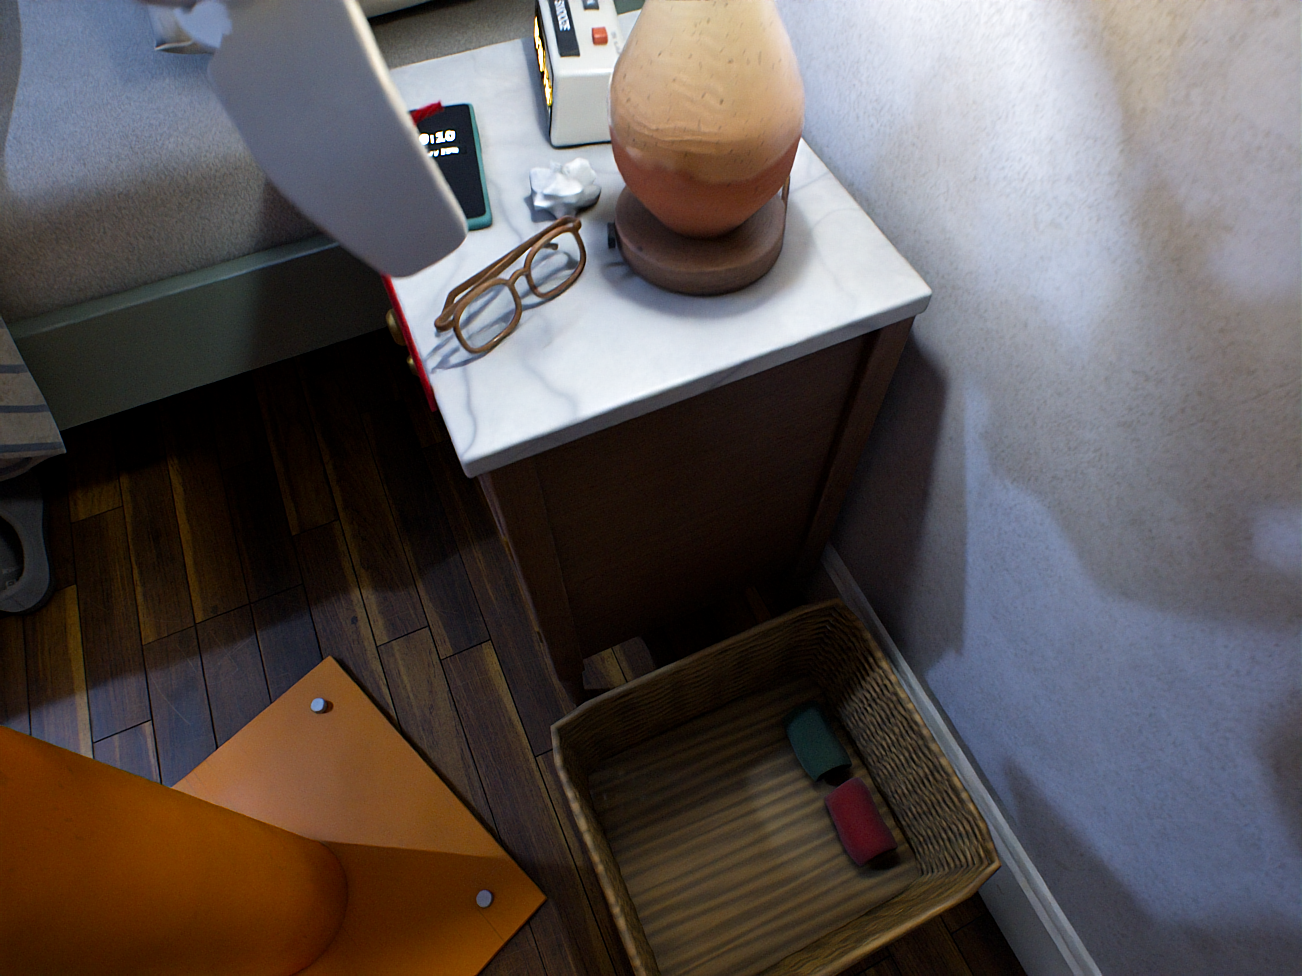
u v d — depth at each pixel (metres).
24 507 1.103
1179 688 0.532
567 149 0.650
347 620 1.079
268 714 1.000
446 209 0.292
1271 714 0.470
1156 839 0.612
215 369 0.943
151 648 1.054
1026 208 0.504
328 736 0.988
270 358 0.965
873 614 0.946
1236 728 0.499
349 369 1.297
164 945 0.587
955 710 0.845
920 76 0.549
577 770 0.894
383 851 0.923
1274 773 0.484
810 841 0.944
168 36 0.724
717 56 0.439
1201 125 0.383
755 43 0.442
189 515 1.156
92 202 0.765
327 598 1.095
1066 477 0.560
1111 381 0.492
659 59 0.448
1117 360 0.482
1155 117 0.403
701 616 1.092
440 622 1.080
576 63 0.600
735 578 0.913
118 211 0.780
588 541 0.684
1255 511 0.432
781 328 0.555
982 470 0.648
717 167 0.474
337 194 0.265
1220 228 0.393
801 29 0.656
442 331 0.510
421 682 1.038
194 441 1.221
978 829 0.778
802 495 0.806
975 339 0.597
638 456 0.609
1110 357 0.486
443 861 0.919
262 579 1.107
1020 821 0.801
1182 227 0.412
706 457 0.657
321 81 0.255
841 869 0.929
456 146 0.634
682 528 0.745
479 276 0.545
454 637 1.070
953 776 0.795
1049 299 0.514
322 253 0.882
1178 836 0.587
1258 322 0.393
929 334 0.648
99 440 1.219
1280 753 0.474
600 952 0.886
